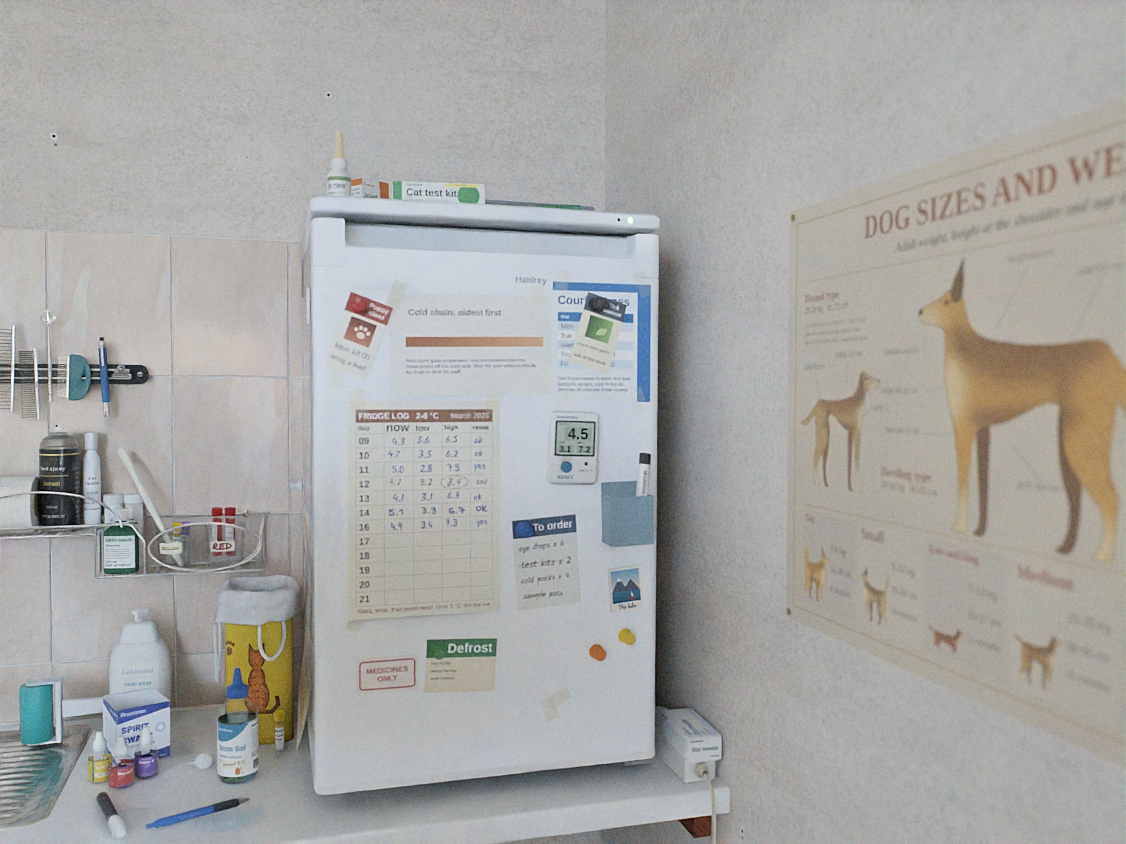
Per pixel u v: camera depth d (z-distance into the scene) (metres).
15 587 1.683
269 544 1.799
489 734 1.392
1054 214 0.833
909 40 1.023
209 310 1.755
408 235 1.369
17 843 1.251
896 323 1.044
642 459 1.410
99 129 1.700
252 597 1.571
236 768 1.433
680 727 1.474
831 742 1.175
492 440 1.377
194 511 1.760
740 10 1.391
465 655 1.377
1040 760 0.854
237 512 1.781
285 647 1.600
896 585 1.048
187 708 1.761
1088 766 0.804
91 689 1.723
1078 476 0.810
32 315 1.674
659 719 1.586
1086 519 0.802
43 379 1.670
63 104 1.682
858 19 1.112
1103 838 0.789
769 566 1.320
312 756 1.412
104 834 1.277
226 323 1.764
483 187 1.445
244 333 1.773
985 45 0.914
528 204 1.648
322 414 1.311
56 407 1.690
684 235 1.585
